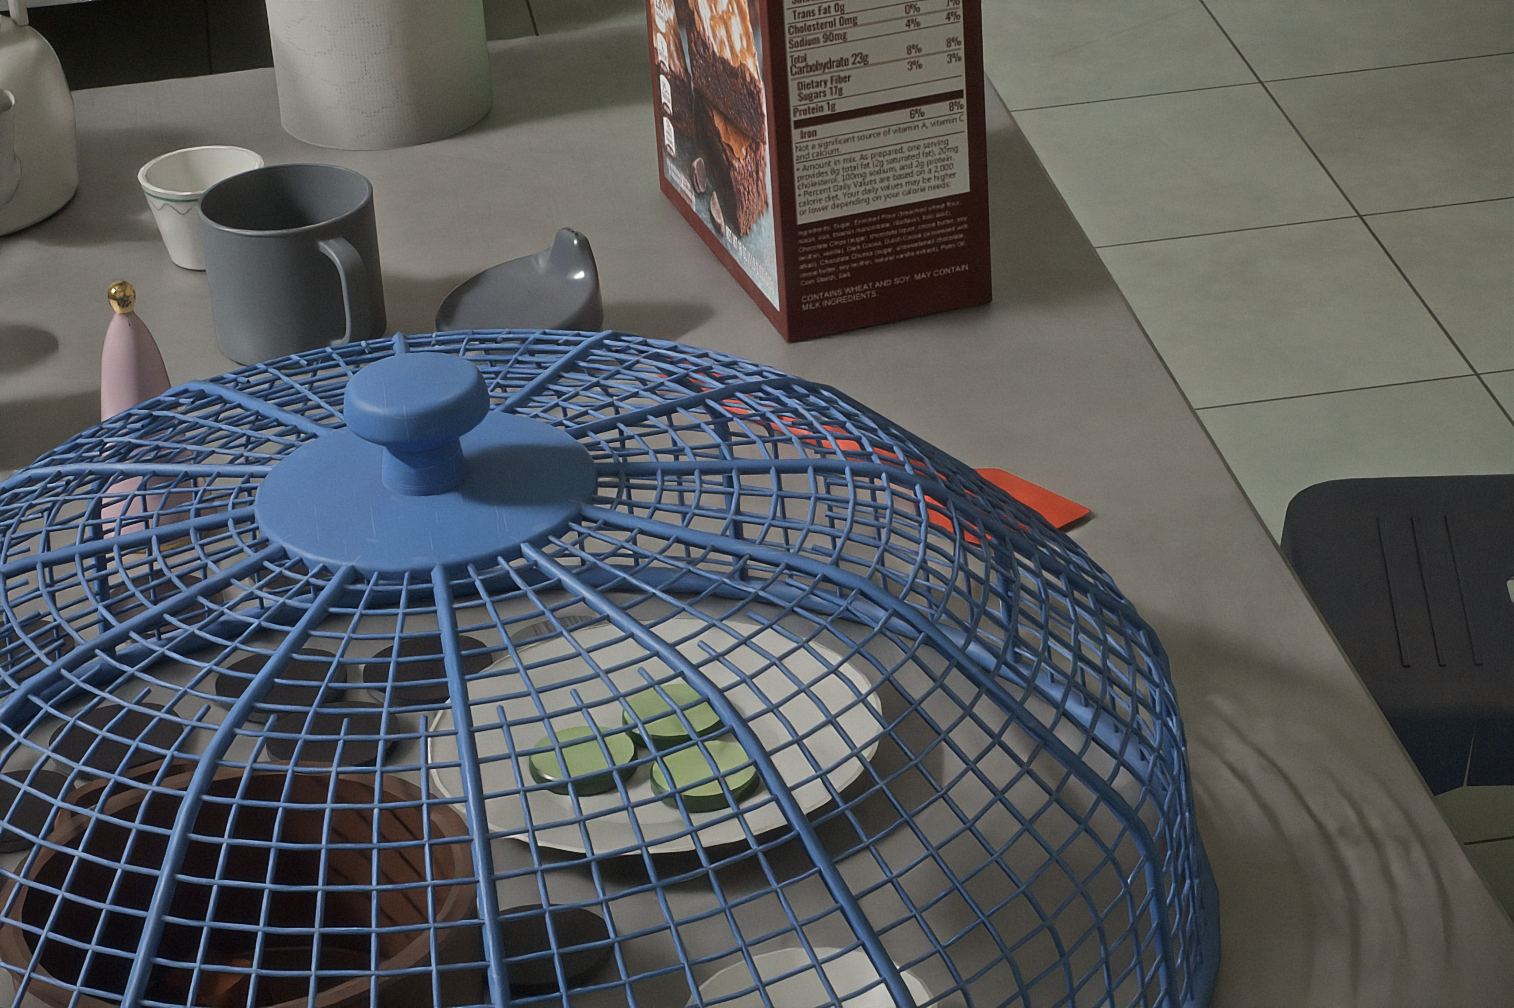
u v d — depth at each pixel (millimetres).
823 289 1749
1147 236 3108
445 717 1448
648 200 1911
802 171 1720
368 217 1759
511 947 1332
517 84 2060
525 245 1872
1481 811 2335
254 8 3705
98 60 3607
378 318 1782
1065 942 1323
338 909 1327
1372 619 2010
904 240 1751
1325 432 2786
